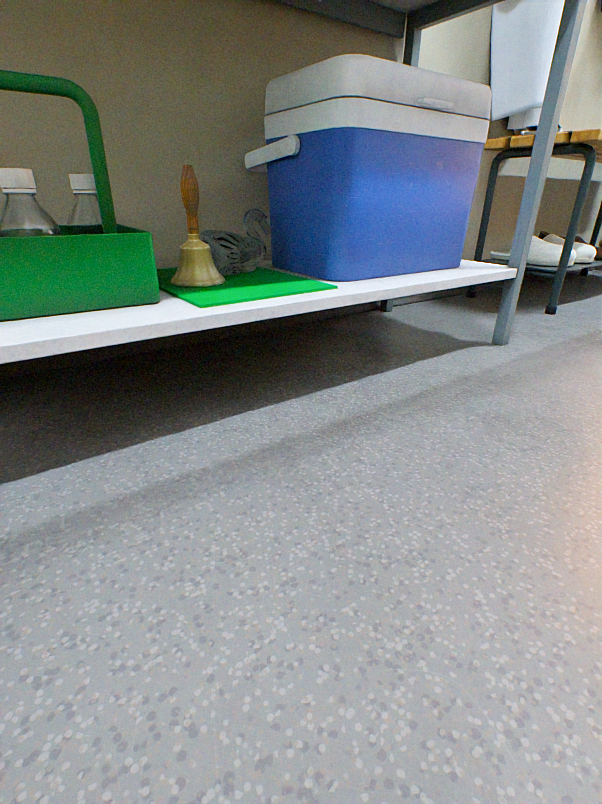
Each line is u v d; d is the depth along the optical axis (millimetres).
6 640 300
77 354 782
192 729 252
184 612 322
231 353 848
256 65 786
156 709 261
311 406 638
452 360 825
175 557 370
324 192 648
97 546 381
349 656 292
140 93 699
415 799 223
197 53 725
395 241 715
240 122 806
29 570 356
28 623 312
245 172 845
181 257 624
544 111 738
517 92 1085
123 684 274
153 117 721
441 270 811
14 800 221
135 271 510
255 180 863
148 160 740
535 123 1139
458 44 1033
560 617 321
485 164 1244
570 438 561
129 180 734
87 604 327
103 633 306
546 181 1452
